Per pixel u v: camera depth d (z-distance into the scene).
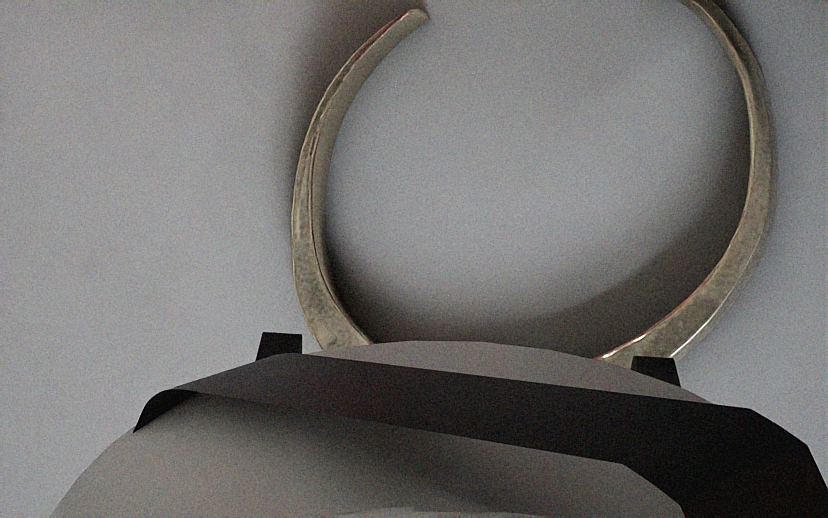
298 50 0.236
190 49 0.243
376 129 0.230
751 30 0.212
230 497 0.115
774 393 0.204
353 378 0.121
